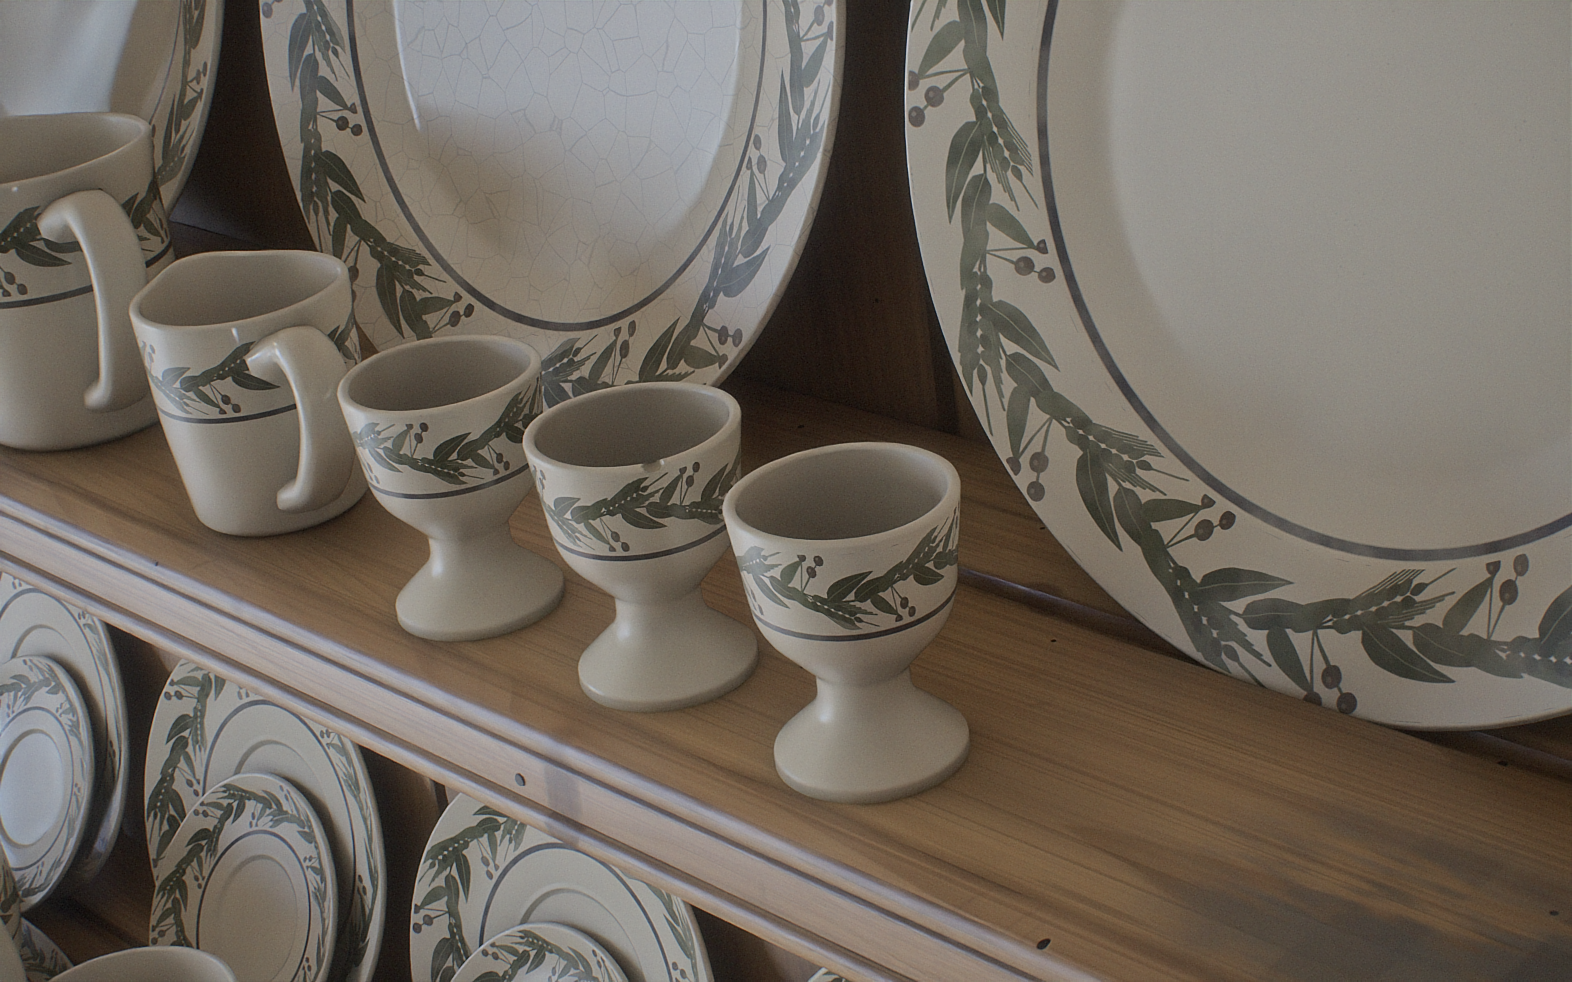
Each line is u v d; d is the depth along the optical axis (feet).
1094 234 1.936
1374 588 1.782
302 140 2.589
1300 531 1.829
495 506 2.001
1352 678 1.786
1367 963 1.514
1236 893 1.597
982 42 1.954
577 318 2.364
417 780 3.234
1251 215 1.844
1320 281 1.811
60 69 2.985
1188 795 1.705
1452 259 1.734
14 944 3.238
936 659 1.914
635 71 2.286
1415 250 1.753
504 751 1.938
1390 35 1.744
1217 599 1.865
